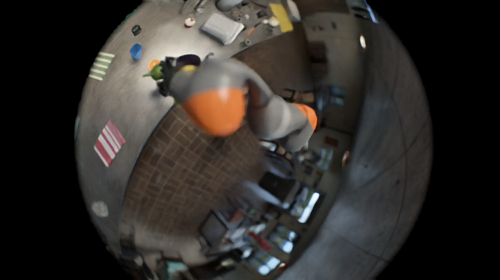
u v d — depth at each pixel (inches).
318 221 149.99
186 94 6.62
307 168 215.11
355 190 76.05
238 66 6.64
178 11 7.44
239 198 114.85
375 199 33.24
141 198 37.69
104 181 6.66
